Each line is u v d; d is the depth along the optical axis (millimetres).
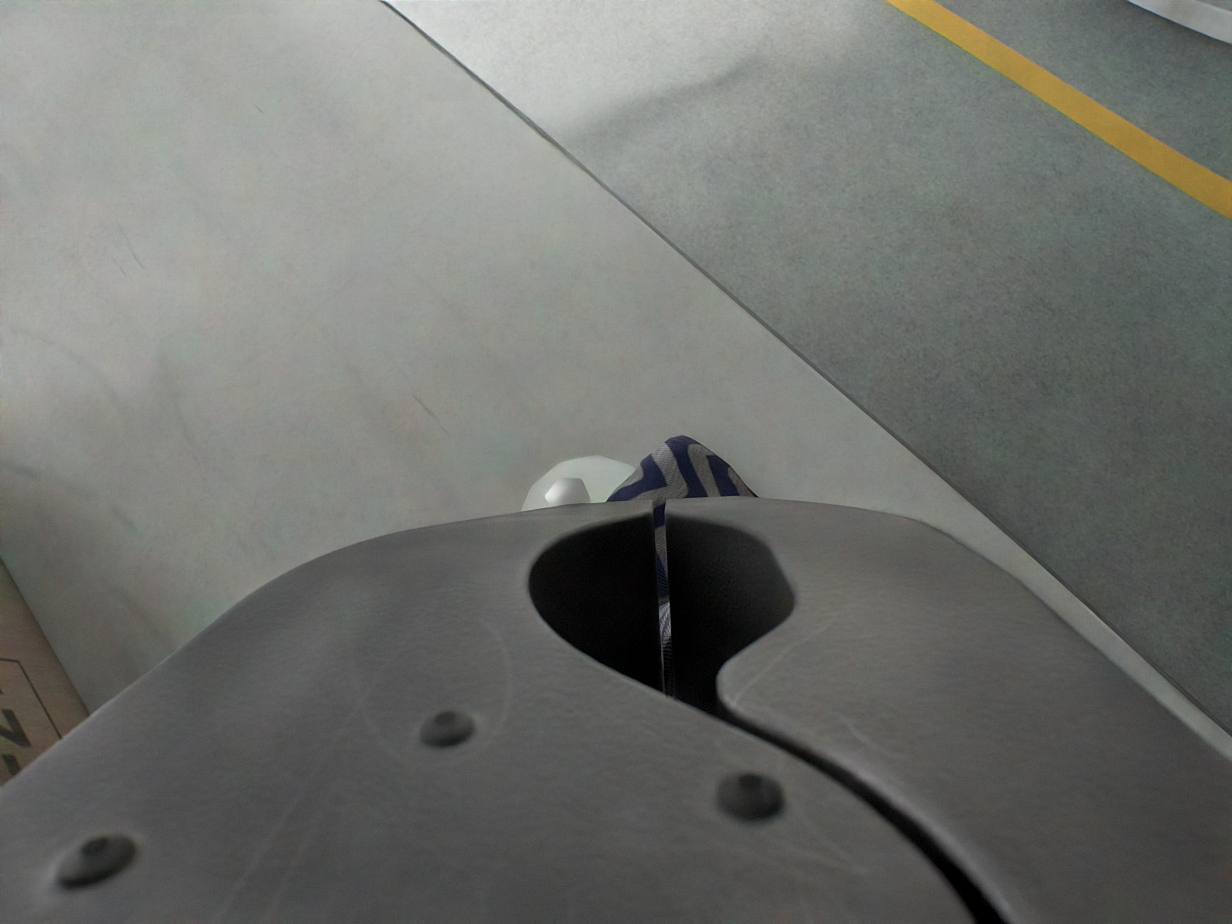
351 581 68
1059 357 1044
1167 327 1031
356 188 286
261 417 262
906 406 1057
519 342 255
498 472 242
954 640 50
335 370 263
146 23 337
